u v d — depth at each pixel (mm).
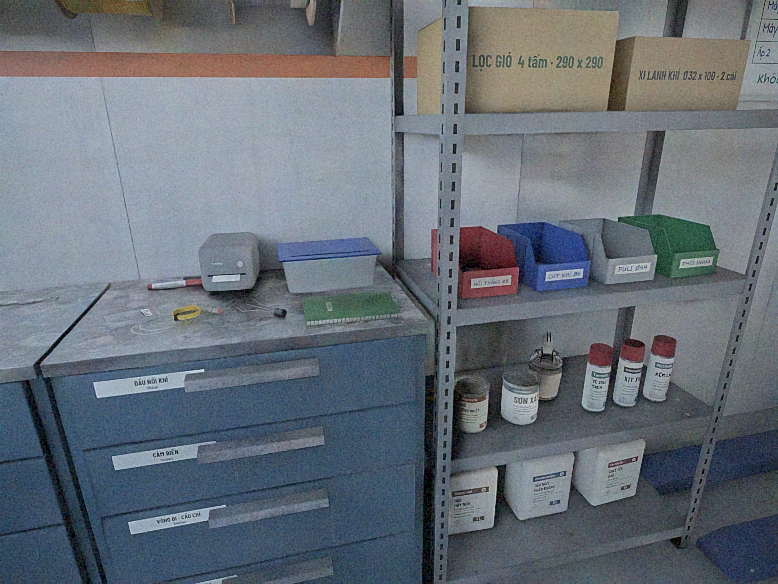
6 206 1227
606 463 1604
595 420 1421
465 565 1455
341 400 1065
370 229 1471
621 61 1146
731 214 1774
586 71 1063
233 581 1142
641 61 1123
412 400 1110
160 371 948
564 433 1365
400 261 1503
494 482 1513
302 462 1094
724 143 1667
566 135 1521
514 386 1373
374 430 1112
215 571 1142
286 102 1300
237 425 1026
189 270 1384
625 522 1601
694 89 1185
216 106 1264
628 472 1648
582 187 1594
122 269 1341
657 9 1457
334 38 1259
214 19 1201
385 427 1116
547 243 1417
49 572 1035
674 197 1691
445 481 1276
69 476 993
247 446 1012
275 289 1263
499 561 1467
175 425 992
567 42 1033
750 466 1884
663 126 1088
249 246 1200
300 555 1182
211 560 1124
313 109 1322
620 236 1403
